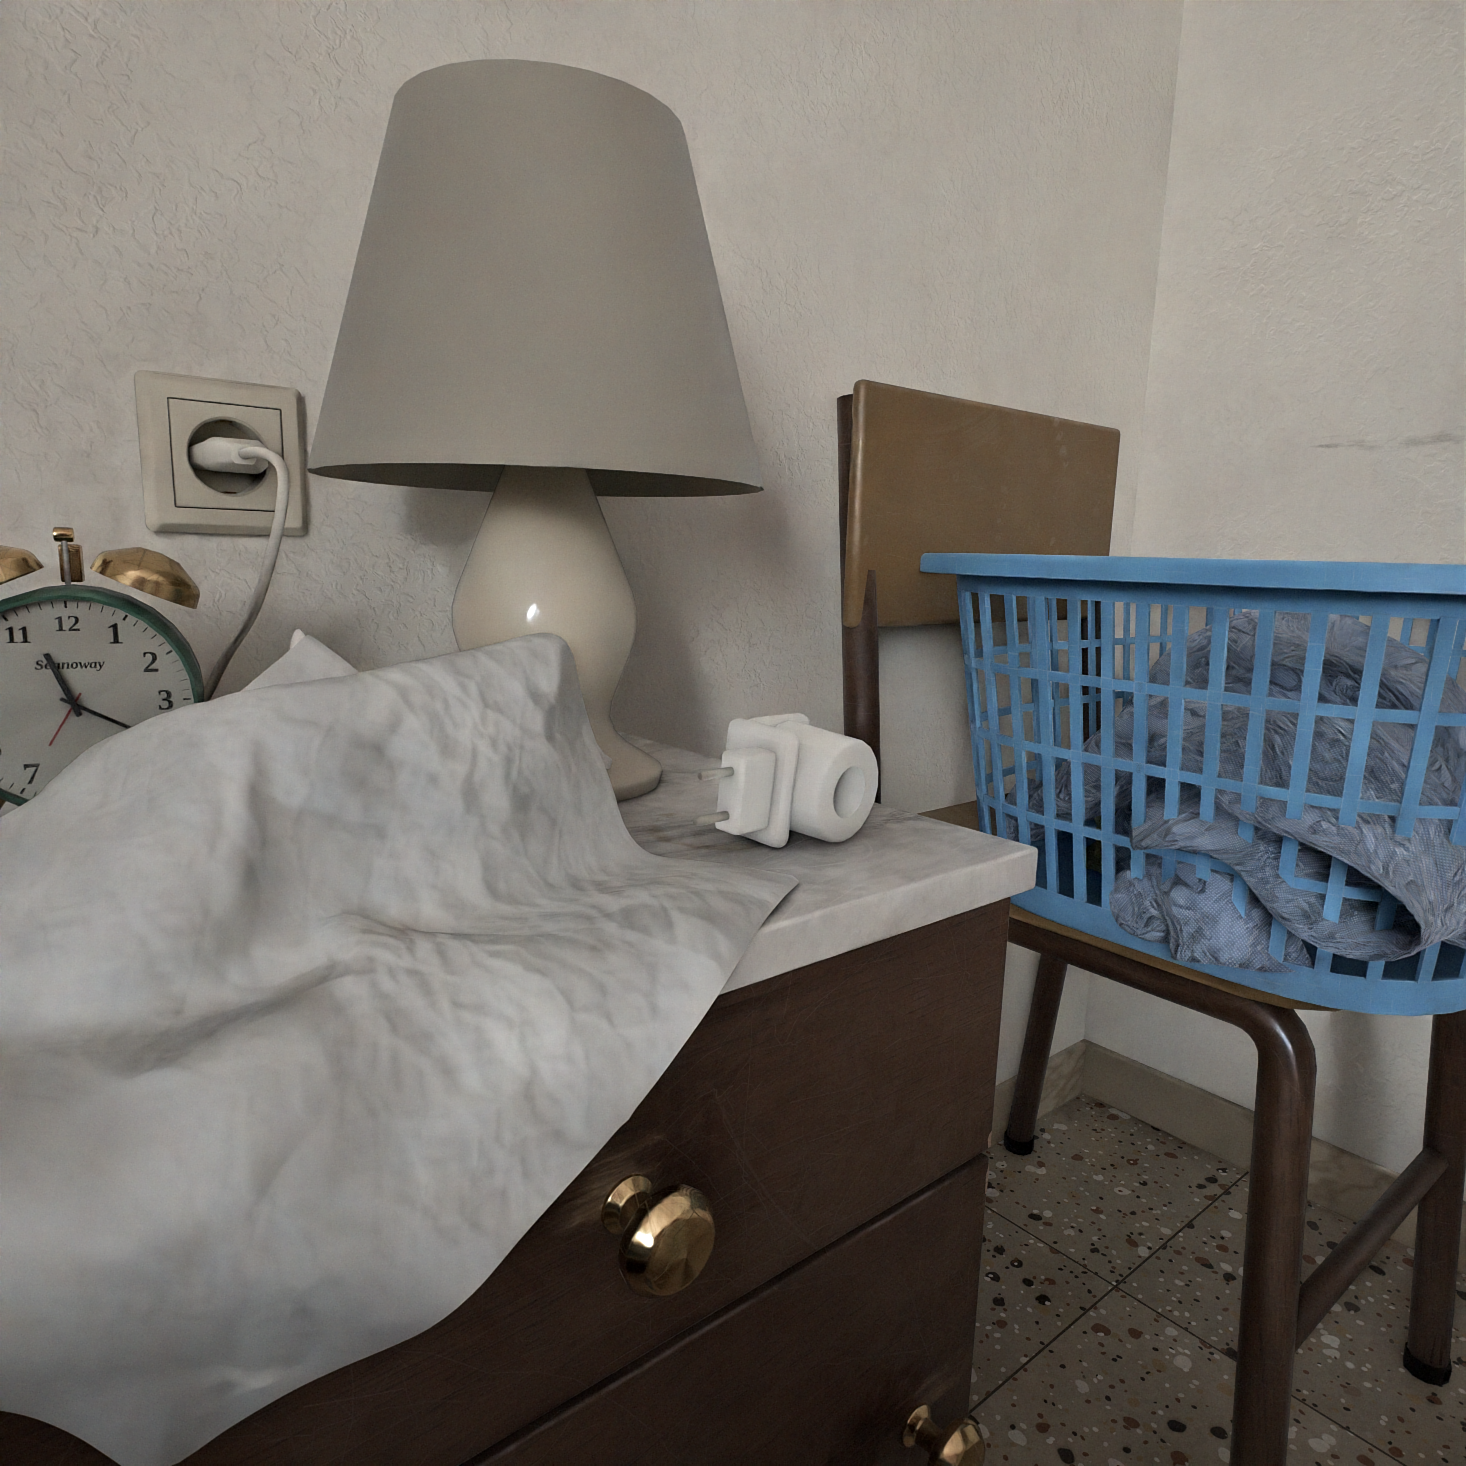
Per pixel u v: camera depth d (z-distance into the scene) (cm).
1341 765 51.8
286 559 57.3
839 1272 40.7
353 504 59.2
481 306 41.1
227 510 54.1
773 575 81.6
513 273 41.2
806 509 82.9
